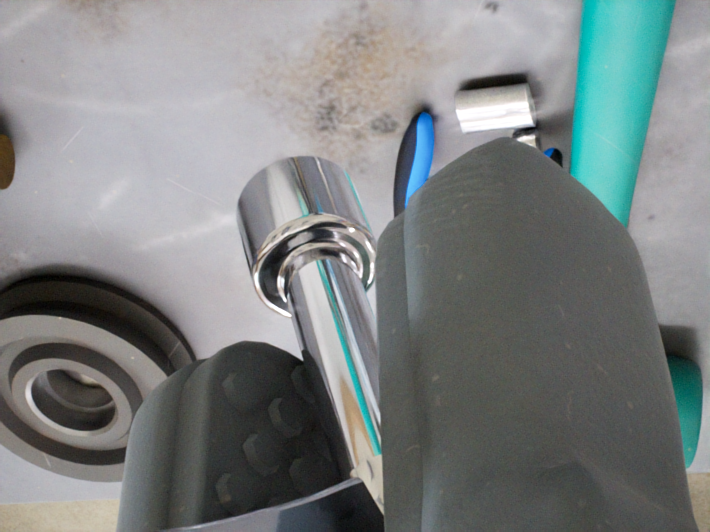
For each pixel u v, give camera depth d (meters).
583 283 0.073
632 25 0.416
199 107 0.499
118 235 0.550
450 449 0.065
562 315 0.069
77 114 0.511
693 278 0.513
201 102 0.498
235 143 0.508
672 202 0.491
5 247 0.565
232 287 0.558
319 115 0.492
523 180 0.076
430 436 0.067
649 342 0.076
